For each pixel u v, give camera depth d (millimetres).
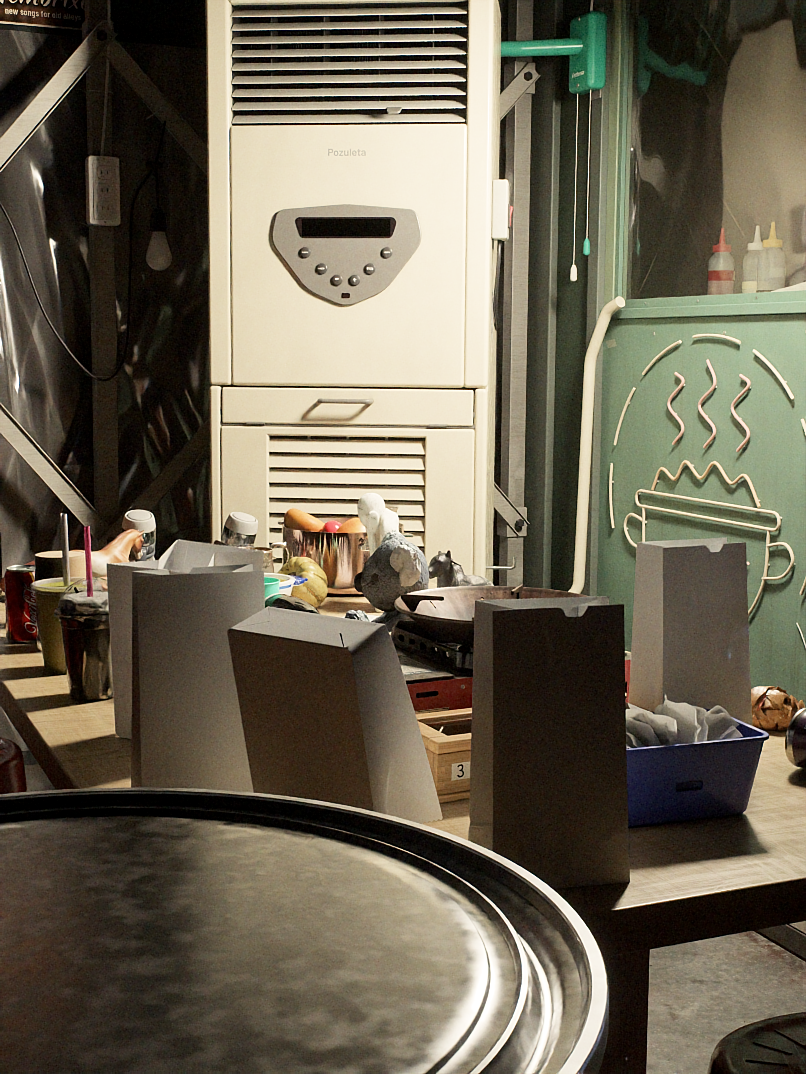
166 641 1432
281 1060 649
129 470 4265
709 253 4035
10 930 791
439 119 3058
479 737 1311
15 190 4710
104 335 3410
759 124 4051
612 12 3484
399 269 3087
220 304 3145
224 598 1446
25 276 4753
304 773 1345
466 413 3116
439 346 3104
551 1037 696
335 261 3100
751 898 1284
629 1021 1704
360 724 1281
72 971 740
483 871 903
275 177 3099
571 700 1273
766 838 1411
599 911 1224
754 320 3035
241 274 3132
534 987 739
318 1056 653
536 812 1268
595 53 3451
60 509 4887
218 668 1450
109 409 3435
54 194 4760
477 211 3061
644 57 3880
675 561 1663
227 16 3071
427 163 3060
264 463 3177
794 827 1445
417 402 3124
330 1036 672
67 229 4790
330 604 2683
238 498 3193
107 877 871
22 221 4730
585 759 1279
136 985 724
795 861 1348
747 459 3076
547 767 1270
